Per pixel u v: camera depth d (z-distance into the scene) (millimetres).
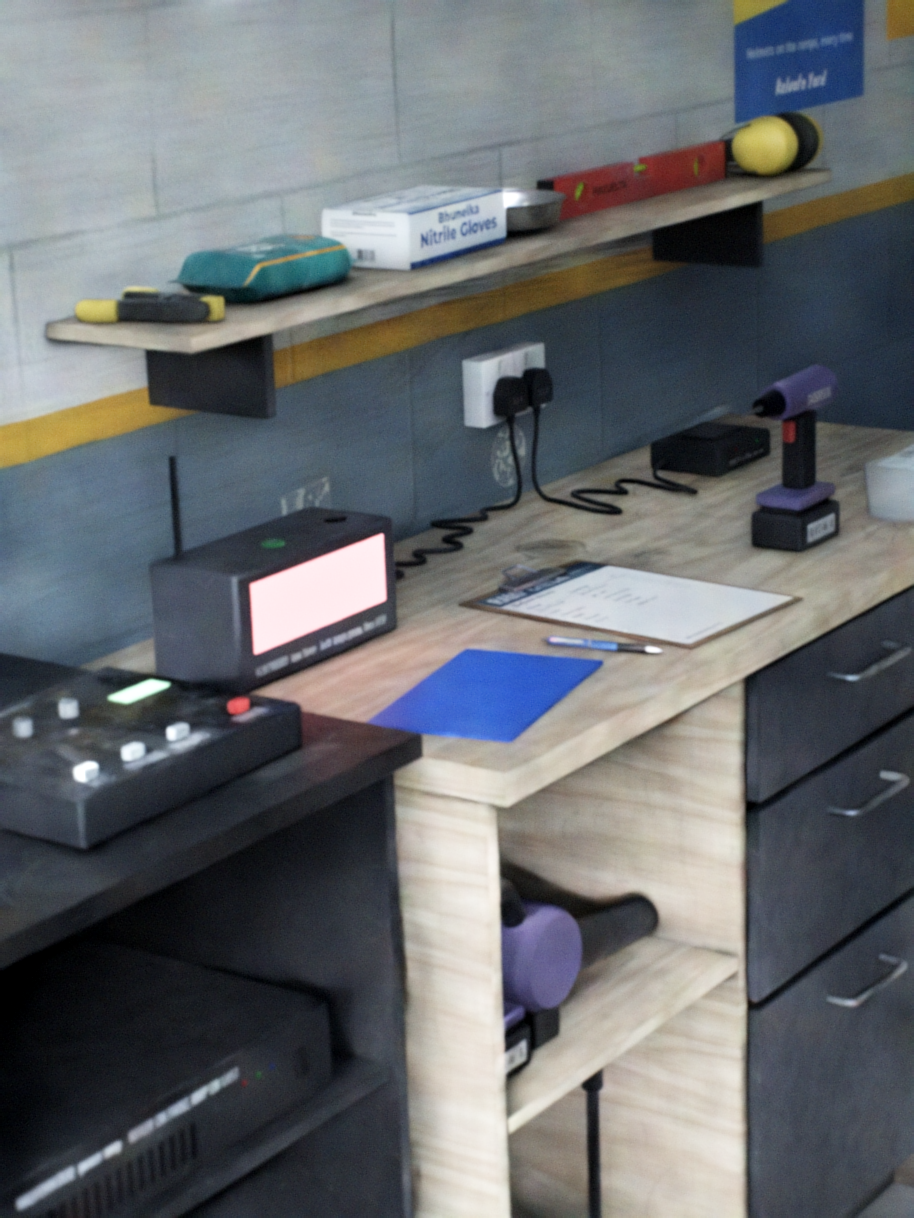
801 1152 3252
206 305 2792
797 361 4268
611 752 3125
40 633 2915
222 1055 2449
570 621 3041
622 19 3714
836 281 4342
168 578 2845
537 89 3565
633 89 3761
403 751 2519
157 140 2966
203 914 2715
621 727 2745
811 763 3135
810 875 3172
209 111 3031
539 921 2832
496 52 3476
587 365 3757
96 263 2911
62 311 2878
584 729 2691
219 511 3138
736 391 4118
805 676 3093
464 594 3175
